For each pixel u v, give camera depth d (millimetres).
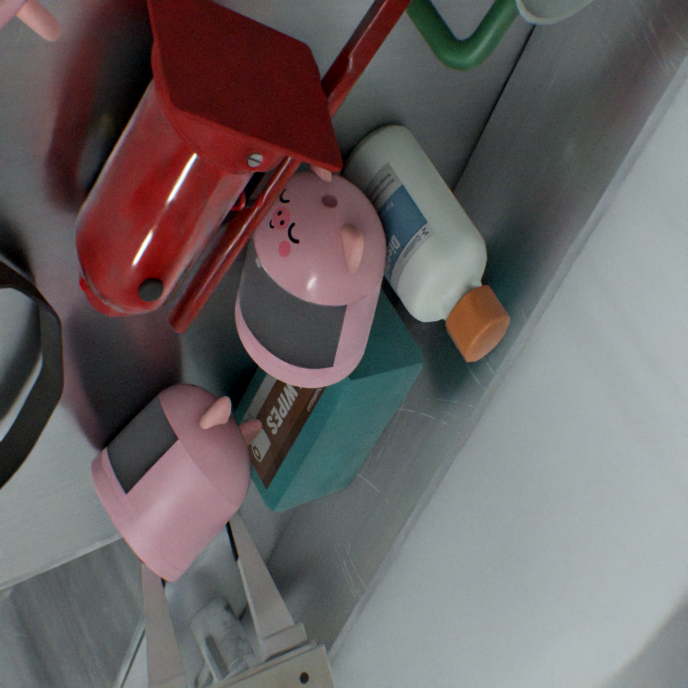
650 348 738
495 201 790
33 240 570
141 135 510
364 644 1034
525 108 755
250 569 750
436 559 937
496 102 774
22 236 563
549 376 809
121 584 1011
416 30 657
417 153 695
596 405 781
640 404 752
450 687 952
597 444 786
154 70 491
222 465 709
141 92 547
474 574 905
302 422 772
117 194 526
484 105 766
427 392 878
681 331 718
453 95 732
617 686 811
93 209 541
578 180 732
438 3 653
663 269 720
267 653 730
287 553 1065
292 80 530
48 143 531
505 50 735
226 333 752
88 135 544
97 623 1065
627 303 746
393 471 926
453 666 944
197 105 473
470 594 913
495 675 907
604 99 706
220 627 1056
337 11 600
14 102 501
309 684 718
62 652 1141
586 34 708
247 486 735
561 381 801
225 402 706
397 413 909
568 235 746
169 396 721
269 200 588
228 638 1052
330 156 518
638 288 737
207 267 619
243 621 1148
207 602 1064
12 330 607
